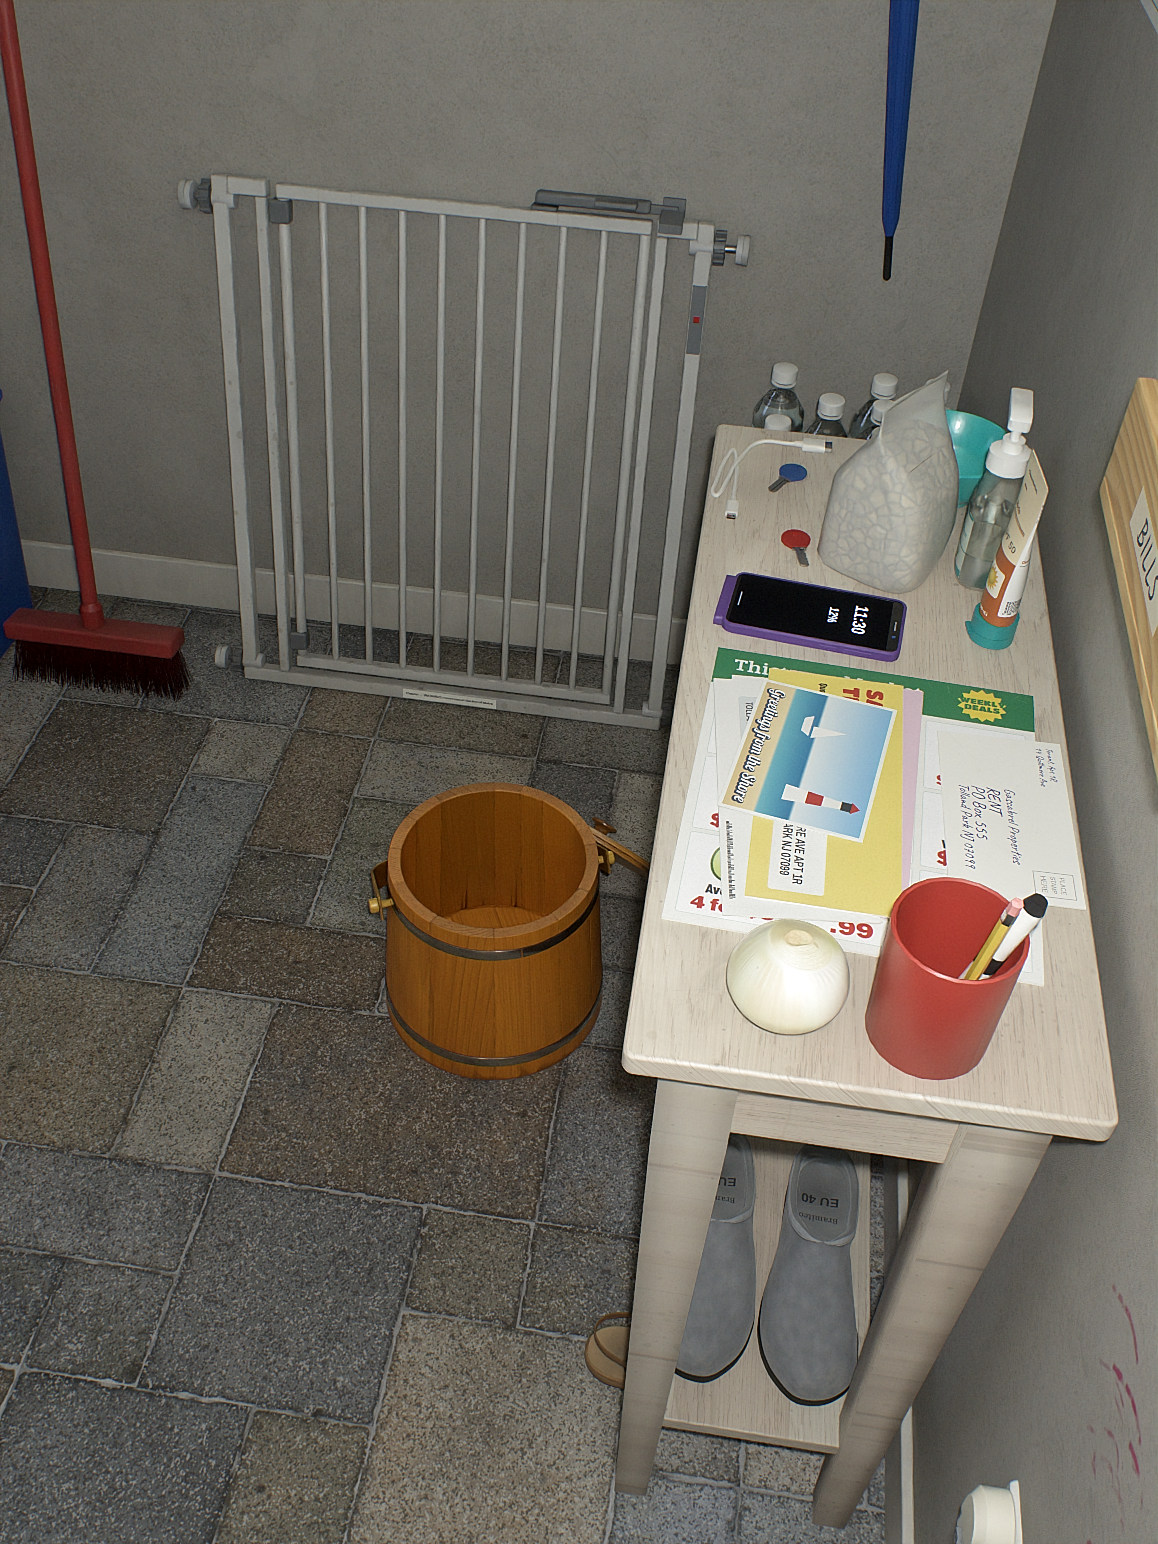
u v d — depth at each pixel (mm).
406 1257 1635
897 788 1049
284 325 2012
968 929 883
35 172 1865
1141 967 919
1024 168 1724
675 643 2365
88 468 2306
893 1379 1193
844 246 1886
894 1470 1436
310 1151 1726
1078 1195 989
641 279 1914
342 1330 1572
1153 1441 795
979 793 1055
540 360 2062
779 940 873
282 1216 1665
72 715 2253
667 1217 1059
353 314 2054
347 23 1784
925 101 1750
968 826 1030
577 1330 1582
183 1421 1497
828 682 1131
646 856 2088
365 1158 1722
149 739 2221
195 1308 1583
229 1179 1696
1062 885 993
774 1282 1394
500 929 1647
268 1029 1848
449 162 1884
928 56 1715
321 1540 1421
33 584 2477
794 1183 1461
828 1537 1441
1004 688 1146
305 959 1931
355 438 2196
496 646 2413
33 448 2295
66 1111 1752
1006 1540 997
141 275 2059
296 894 2011
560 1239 1658
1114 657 1071
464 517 2267
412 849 1789
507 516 2125
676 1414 1344
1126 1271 874
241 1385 1526
